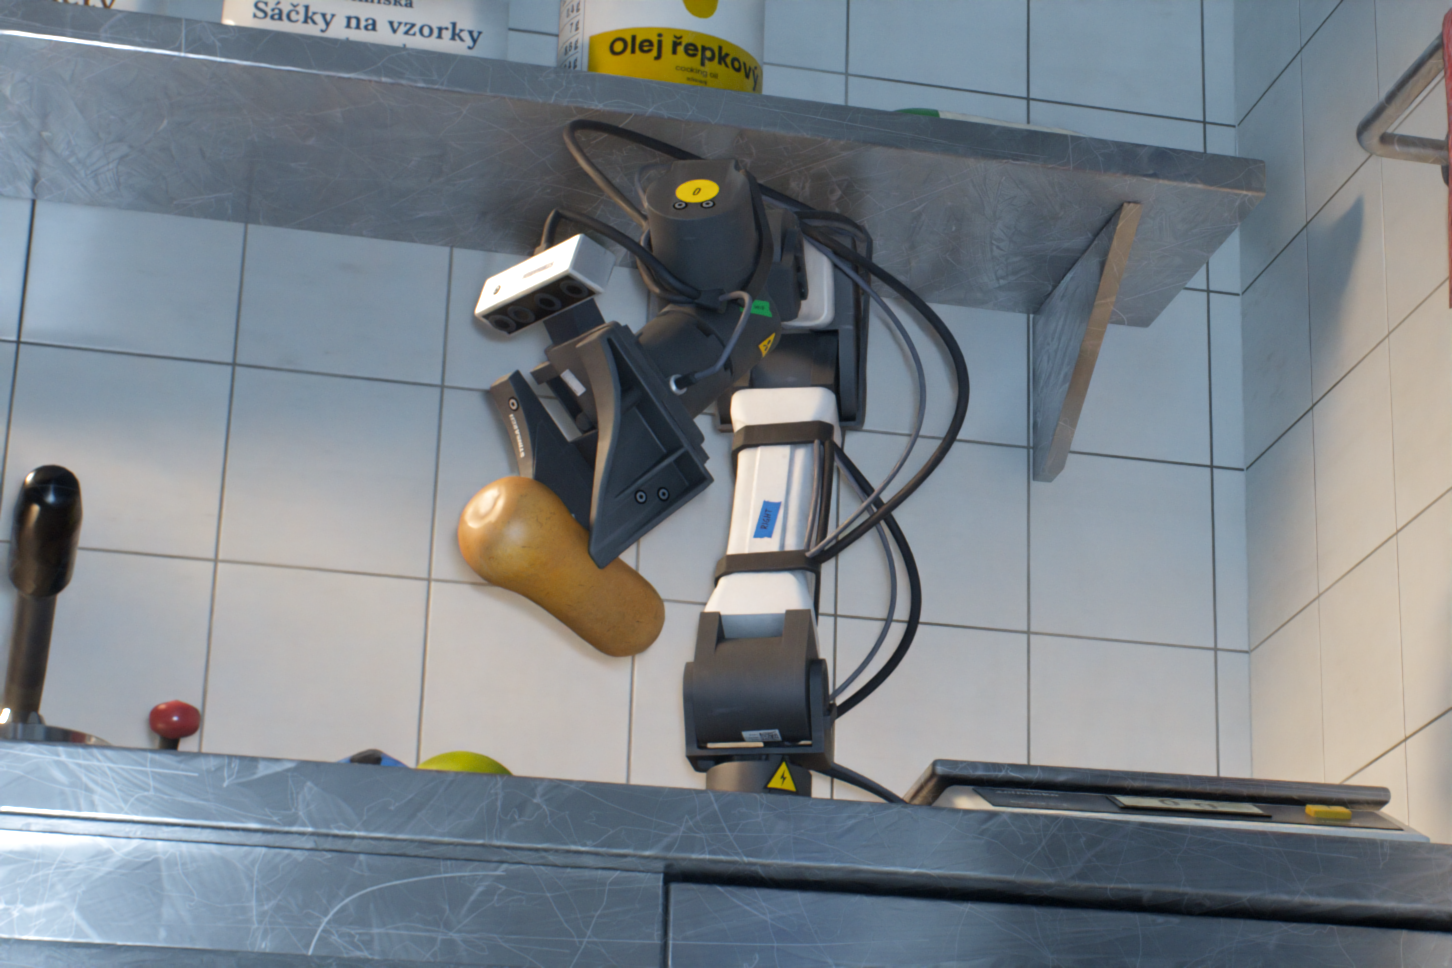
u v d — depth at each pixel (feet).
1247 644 9.222
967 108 9.531
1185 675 9.135
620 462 6.212
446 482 8.706
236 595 8.445
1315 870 6.491
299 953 5.971
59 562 6.171
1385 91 8.721
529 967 6.083
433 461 8.715
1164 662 9.130
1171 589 9.210
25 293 8.552
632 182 8.564
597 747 8.585
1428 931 6.622
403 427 8.722
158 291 8.652
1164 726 9.066
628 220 8.771
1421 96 8.493
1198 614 9.209
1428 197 8.379
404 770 6.038
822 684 6.908
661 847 6.128
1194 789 7.138
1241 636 9.224
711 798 6.186
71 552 6.178
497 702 8.549
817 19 9.487
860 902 6.299
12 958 6.802
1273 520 9.149
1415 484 8.263
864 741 8.802
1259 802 7.216
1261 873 6.456
